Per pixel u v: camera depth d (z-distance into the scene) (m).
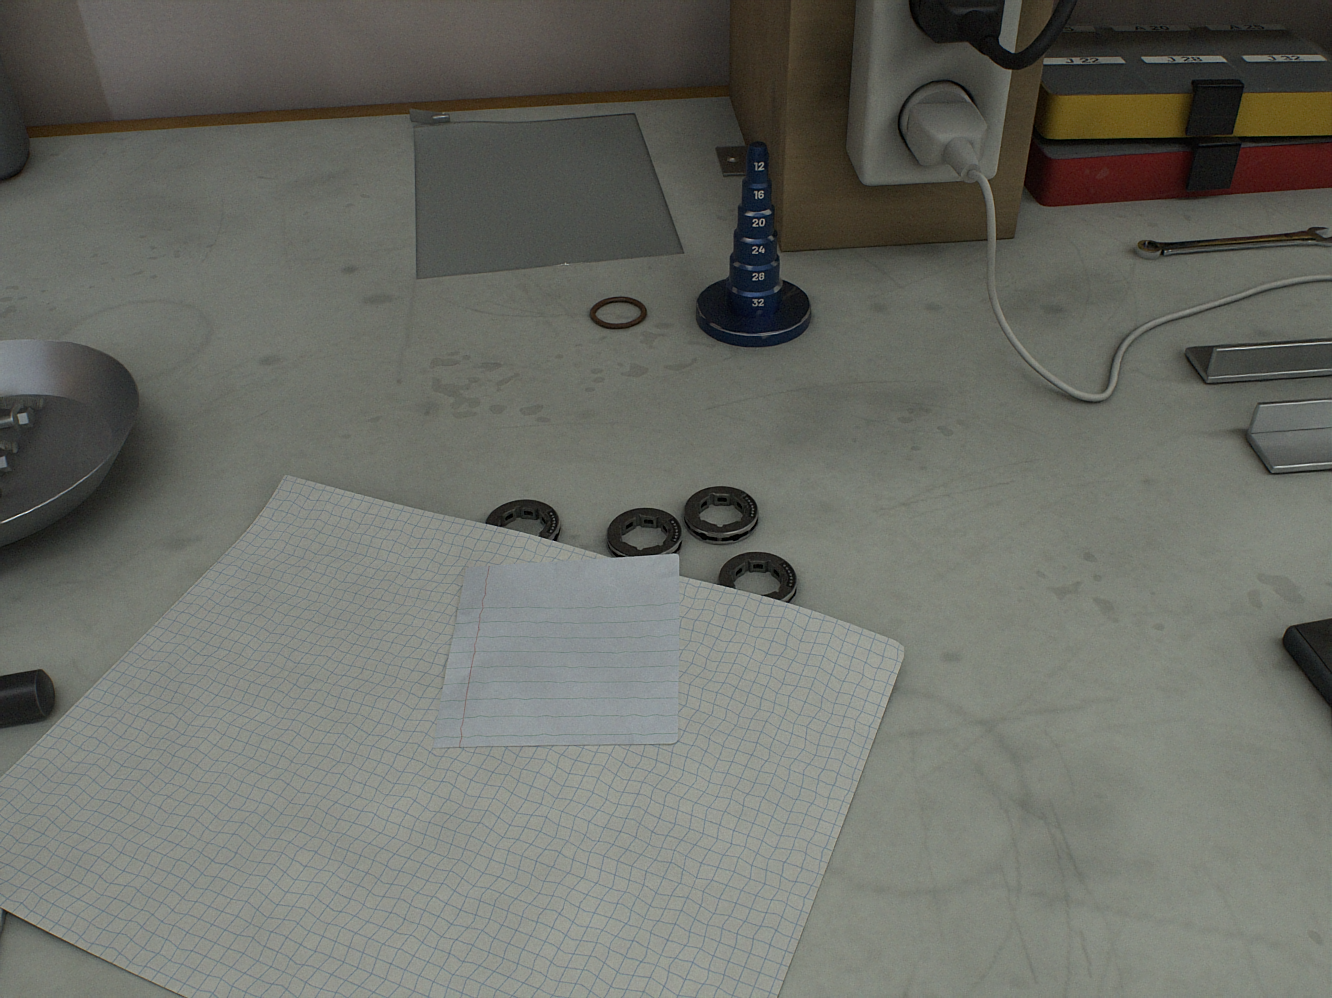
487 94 0.908
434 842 0.426
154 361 0.653
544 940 0.398
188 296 0.703
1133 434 0.594
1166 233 0.741
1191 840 0.423
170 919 0.405
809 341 0.658
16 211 0.786
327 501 0.555
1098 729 0.460
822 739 0.456
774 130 0.718
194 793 0.443
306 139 0.858
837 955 0.393
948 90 0.625
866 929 0.400
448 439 0.598
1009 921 0.401
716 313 0.665
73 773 0.450
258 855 0.423
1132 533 0.541
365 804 0.438
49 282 0.718
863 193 0.710
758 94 0.766
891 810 0.434
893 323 0.670
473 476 0.577
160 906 0.408
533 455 0.588
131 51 0.864
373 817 0.434
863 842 0.425
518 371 0.641
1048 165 0.754
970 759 0.450
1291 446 0.577
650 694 0.465
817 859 0.419
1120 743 0.455
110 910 0.407
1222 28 0.822
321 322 0.679
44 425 0.588
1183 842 0.422
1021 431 0.597
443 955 0.394
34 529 0.529
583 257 0.727
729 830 0.427
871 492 0.564
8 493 0.550
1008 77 0.628
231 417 0.615
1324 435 0.583
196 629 0.504
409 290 0.703
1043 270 0.710
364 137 0.859
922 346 0.653
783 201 0.709
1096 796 0.437
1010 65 0.530
